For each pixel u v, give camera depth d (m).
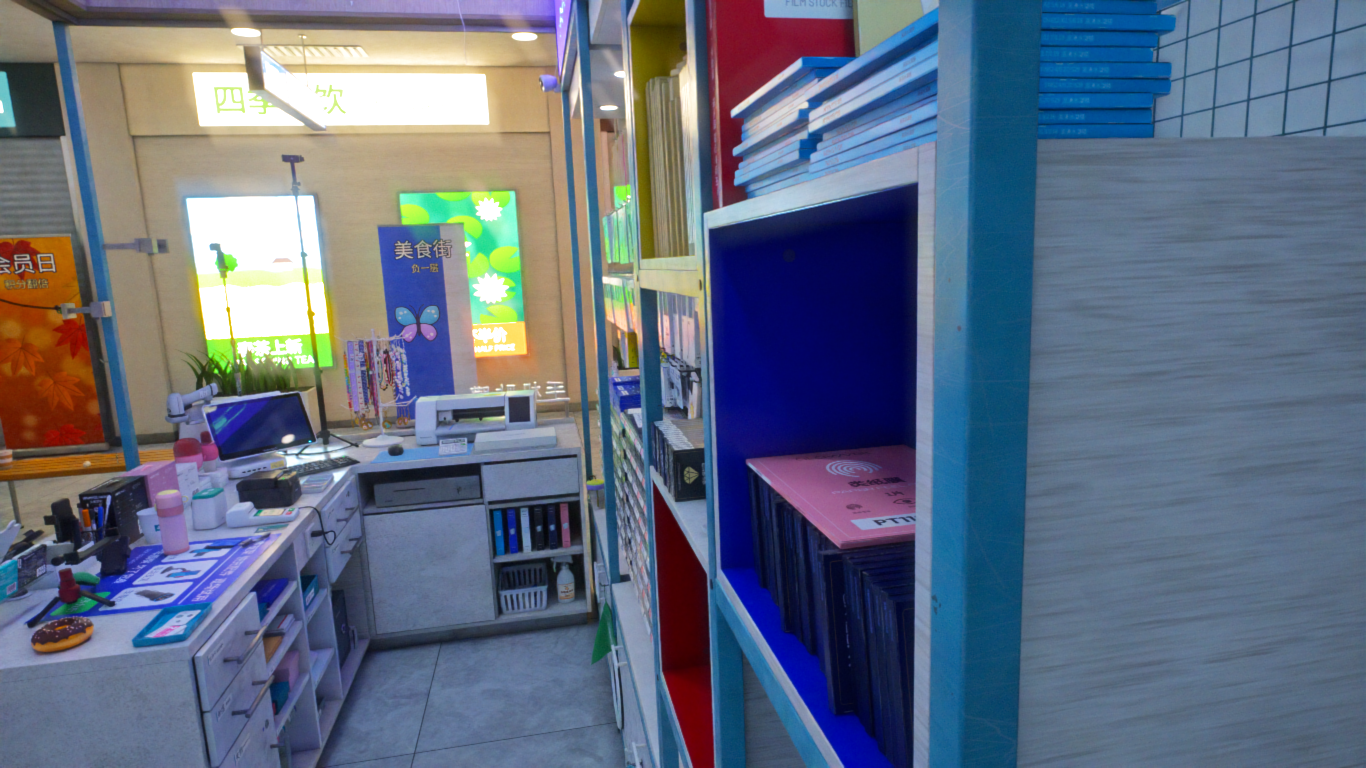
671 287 0.985
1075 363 0.361
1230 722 0.414
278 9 2.995
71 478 6.213
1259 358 0.382
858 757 0.508
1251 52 0.633
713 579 0.853
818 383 0.816
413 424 7.638
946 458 0.337
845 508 0.638
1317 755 0.431
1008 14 0.296
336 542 2.657
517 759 2.430
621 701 2.400
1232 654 0.407
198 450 2.657
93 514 2.048
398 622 3.119
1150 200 0.356
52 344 6.943
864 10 0.716
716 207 0.766
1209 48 0.703
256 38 6.354
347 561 2.780
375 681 2.930
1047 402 0.362
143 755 1.587
